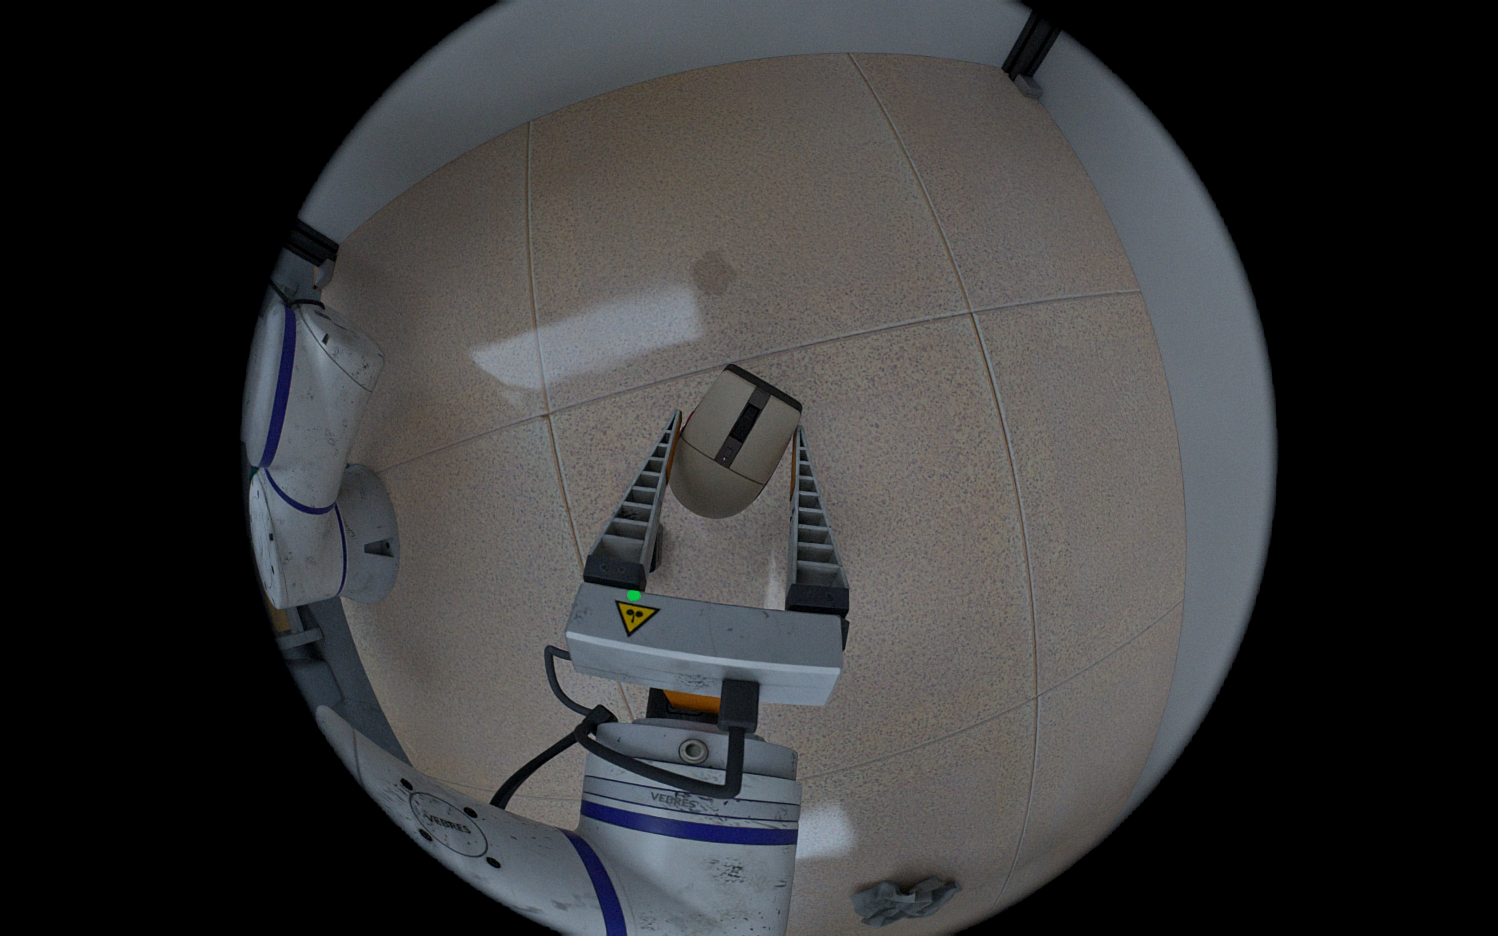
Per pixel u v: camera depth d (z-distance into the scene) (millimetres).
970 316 562
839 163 571
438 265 567
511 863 94
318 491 344
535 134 576
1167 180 362
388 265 568
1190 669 476
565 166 572
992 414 557
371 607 545
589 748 155
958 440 556
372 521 503
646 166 571
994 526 552
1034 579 549
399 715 537
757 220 567
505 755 537
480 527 552
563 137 575
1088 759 534
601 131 574
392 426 557
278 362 229
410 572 548
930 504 553
